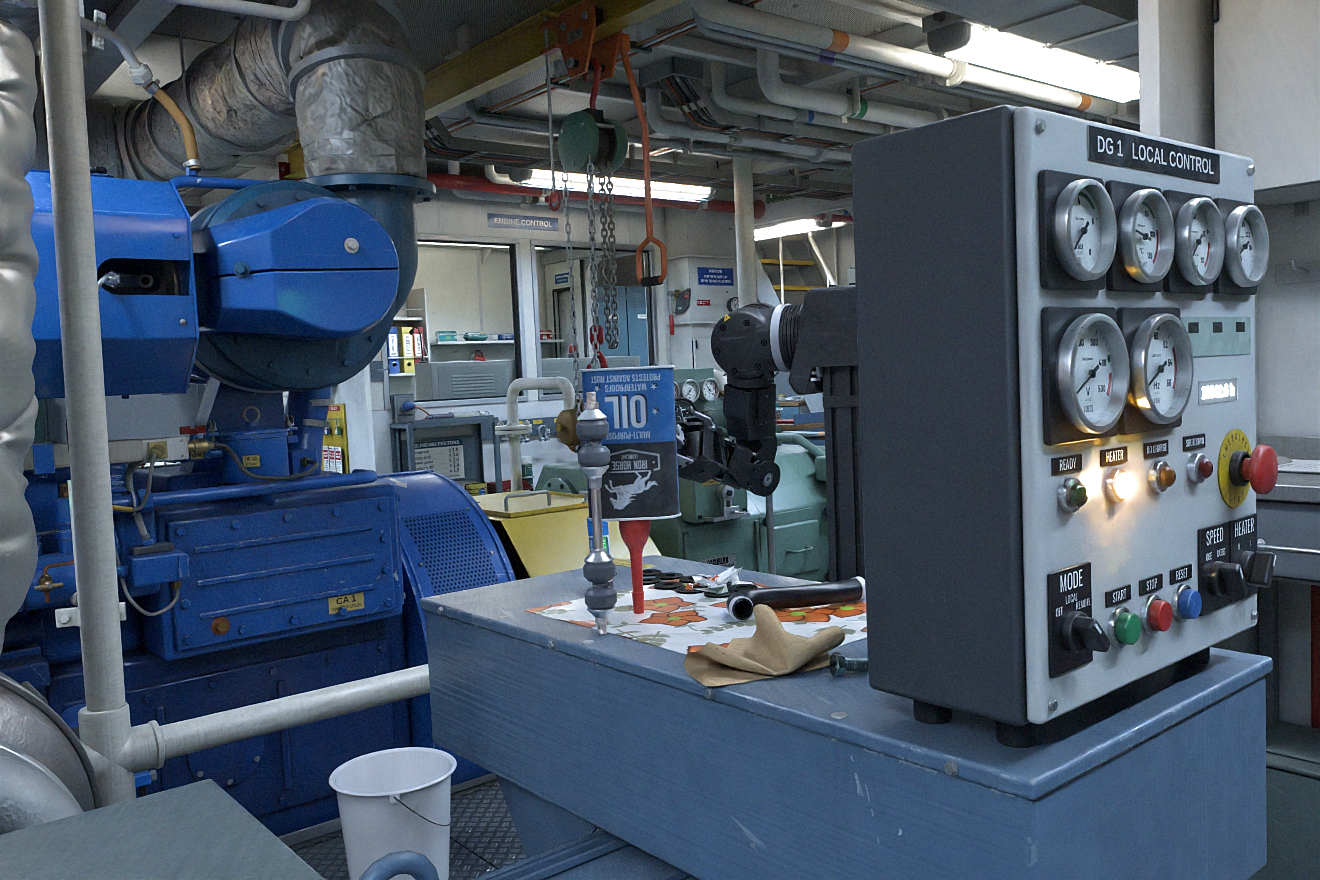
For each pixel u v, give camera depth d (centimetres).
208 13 317.5
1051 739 72.7
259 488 235.7
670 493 113.4
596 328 286.3
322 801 268.8
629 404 112.4
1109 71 364.5
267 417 258.7
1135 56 331.7
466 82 339.0
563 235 596.6
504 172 560.4
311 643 266.1
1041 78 352.7
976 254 67.5
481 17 331.8
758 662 90.8
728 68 400.5
